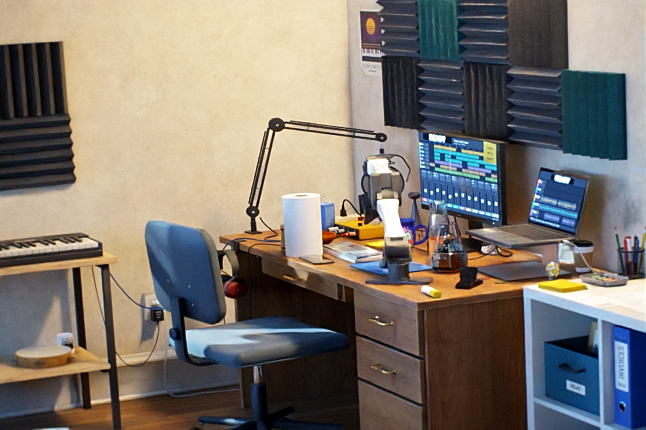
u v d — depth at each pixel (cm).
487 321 525.5
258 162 643.7
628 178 535.4
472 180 588.3
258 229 689.7
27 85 639.9
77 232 658.5
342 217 656.2
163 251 575.7
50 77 642.2
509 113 584.3
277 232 648.0
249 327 600.8
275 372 659.0
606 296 498.3
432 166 612.0
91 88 652.4
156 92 663.4
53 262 614.9
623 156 533.8
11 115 637.4
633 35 523.7
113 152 659.8
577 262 547.0
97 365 627.1
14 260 609.4
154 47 660.4
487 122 596.5
